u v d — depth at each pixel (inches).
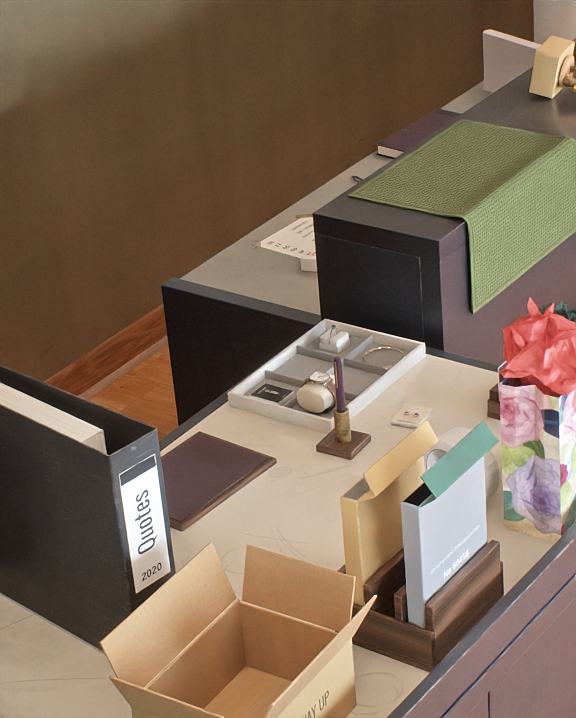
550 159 126.00
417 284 119.03
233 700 90.30
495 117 133.23
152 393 189.76
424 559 89.04
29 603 97.97
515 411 97.37
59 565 94.19
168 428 183.50
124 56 184.52
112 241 189.31
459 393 114.26
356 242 120.53
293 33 206.56
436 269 117.61
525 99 135.72
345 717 88.81
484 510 93.02
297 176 213.30
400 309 120.78
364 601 92.50
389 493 92.08
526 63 156.48
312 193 145.78
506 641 92.33
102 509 89.20
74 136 181.18
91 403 91.47
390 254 119.27
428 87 232.07
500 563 94.55
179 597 87.91
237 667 91.86
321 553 100.78
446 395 114.18
